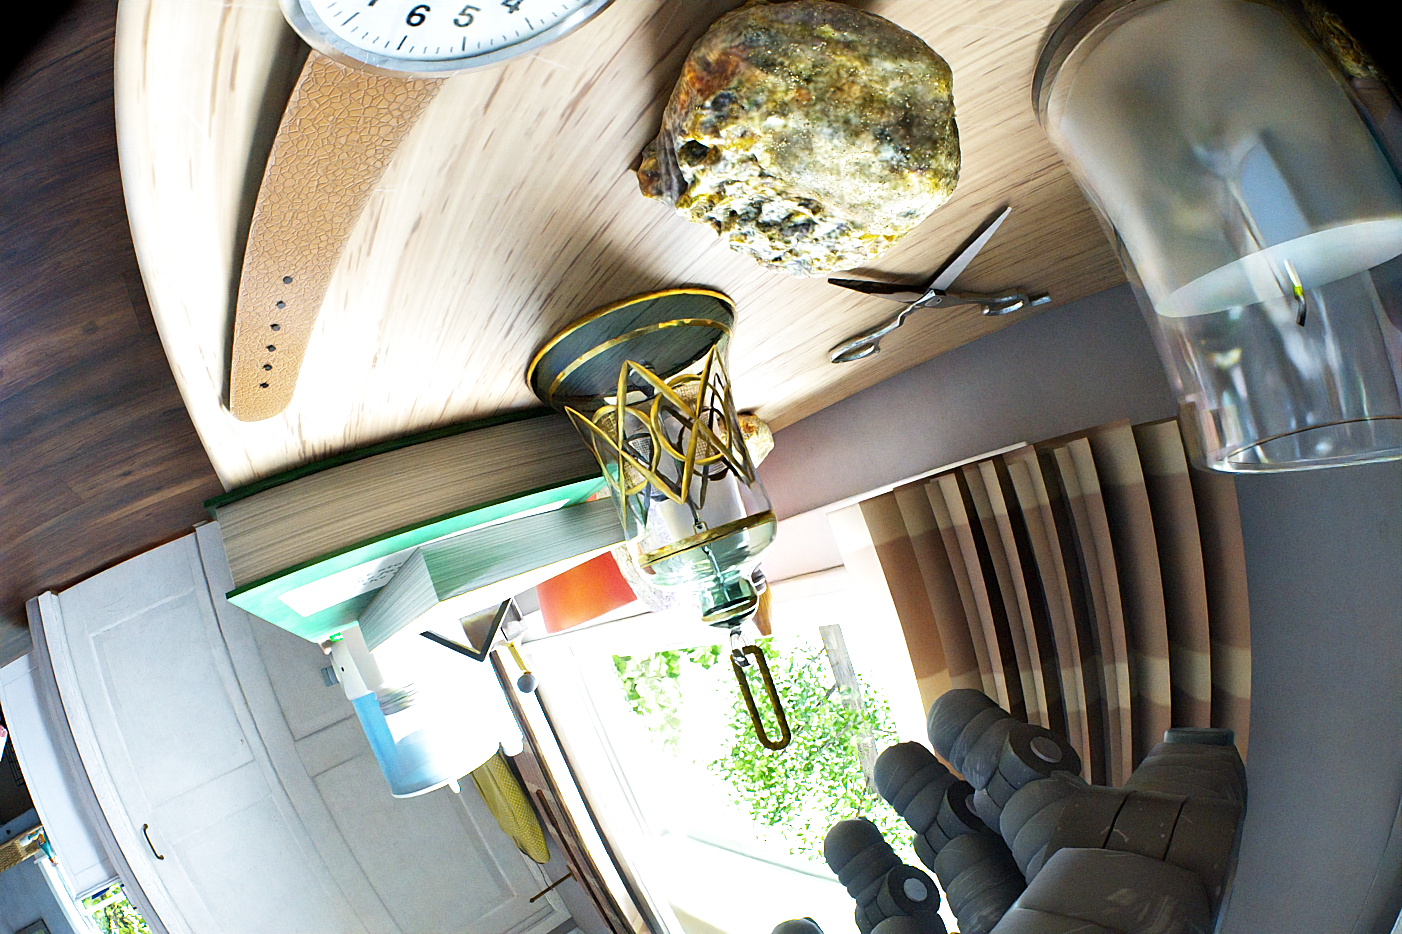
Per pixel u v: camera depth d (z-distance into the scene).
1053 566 0.231
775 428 0.406
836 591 0.420
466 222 0.071
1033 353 0.264
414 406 0.135
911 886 0.091
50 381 0.359
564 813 1.026
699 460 0.144
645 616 0.644
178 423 0.781
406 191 0.056
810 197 0.062
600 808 1.086
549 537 0.219
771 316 0.169
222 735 1.309
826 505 0.421
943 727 0.082
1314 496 0.152
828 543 0.432
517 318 0.114
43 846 1.236
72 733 0.863
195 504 1.163
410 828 1.682
